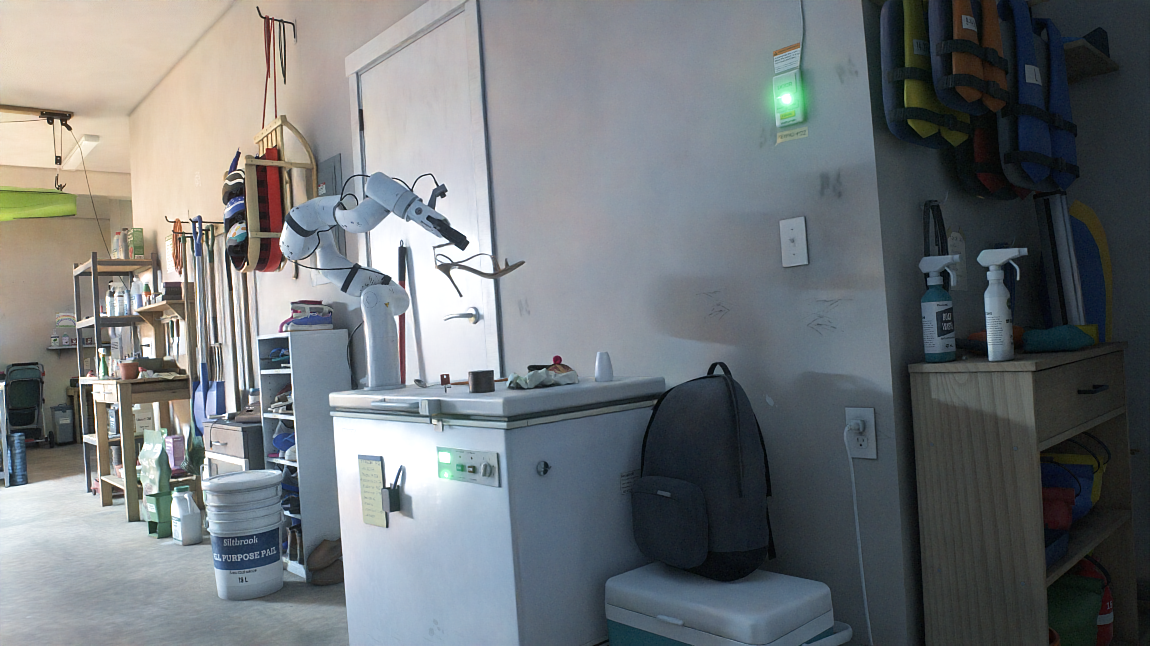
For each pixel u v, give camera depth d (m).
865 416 1.773
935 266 1.730
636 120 2.262
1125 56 2.339
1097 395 1.845
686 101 2.124
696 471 1.761
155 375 5.287
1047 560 1.603
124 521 4.963
